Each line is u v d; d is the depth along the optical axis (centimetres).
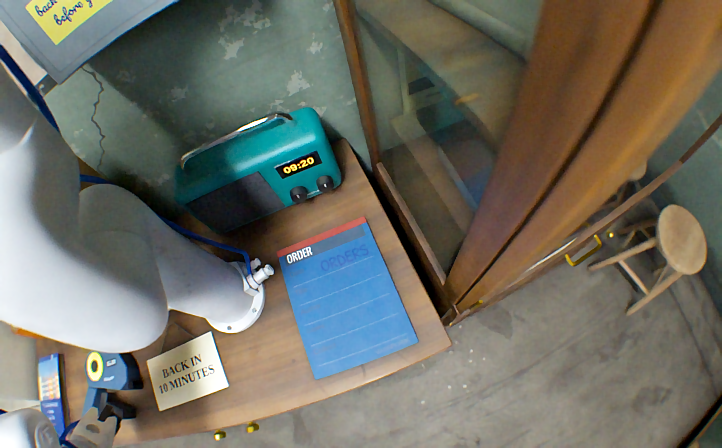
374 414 107.7
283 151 40.1
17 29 13.0
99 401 39.0
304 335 42.0
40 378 41.2
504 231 20.8
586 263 119.8
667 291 102.9
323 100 49.6
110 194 22.5
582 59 8.2
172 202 53.7
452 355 114.1
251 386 40.1
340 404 111.4
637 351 95.5
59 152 14.2
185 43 31.2
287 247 48.9
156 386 41.0
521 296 119.7
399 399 109.2
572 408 92.8
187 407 39.2
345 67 45.4
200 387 40.4
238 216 47.8
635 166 10.8
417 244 57.5
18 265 9.0
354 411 109.3
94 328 15.1
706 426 59.4
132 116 35.4
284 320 44.3
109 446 24.8
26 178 10.4
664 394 81.8
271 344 42.8
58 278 11.4
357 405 110.3
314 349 40.9
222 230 49.4
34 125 12.2
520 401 99.7
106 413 28.6
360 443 102.5
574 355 103.1
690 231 74.2
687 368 82.9
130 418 37.1
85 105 29.7
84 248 13.4
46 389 39.8
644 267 111.6
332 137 58.2
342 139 58.9
